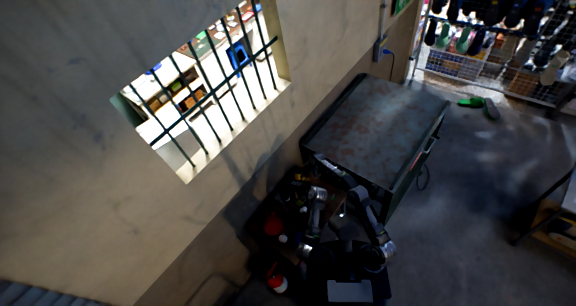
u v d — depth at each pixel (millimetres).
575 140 2807
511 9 2470
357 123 2173
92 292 1283
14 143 827
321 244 1698
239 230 2080
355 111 2250
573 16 2367
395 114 2154
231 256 2158
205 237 1783
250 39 4322
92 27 852
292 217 2056
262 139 1801
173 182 1374
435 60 3626
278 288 2272
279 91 1746
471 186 2730
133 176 1186
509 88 3100
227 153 1594
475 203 2627
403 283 2351
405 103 2201
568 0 2446
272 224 1983
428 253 2451
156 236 1444
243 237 2175
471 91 3429
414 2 2817
